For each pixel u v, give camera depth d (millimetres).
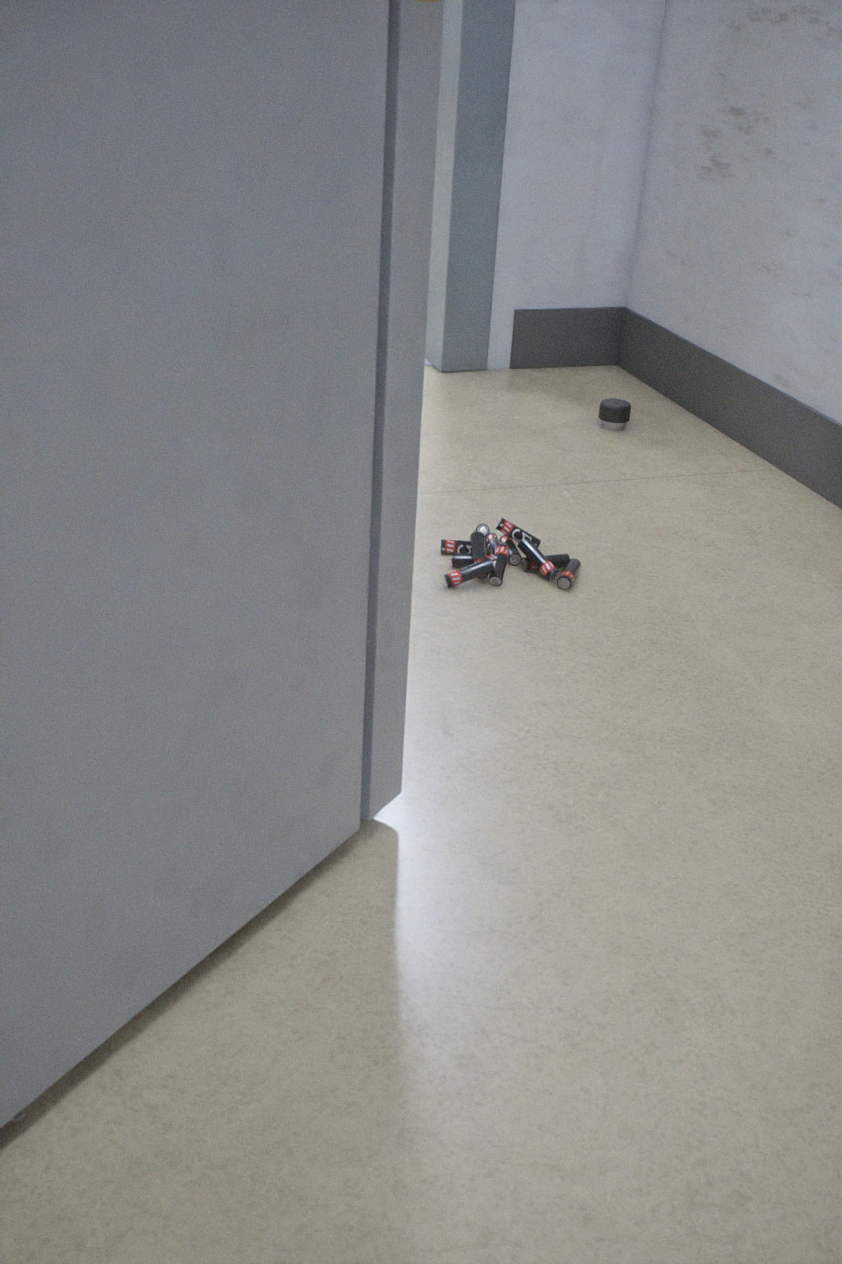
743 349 1631
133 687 598
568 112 1767
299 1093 661
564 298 1895
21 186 460
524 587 1227
